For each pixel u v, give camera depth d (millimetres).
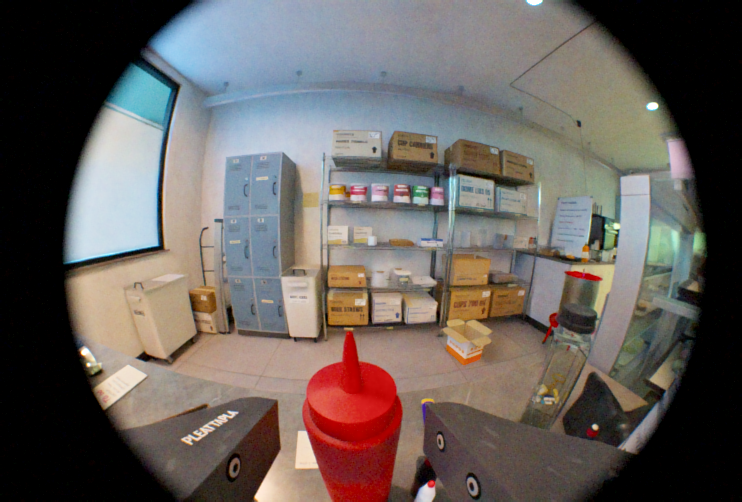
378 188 1793
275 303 1807
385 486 89
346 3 797
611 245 2091
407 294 2327
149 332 968
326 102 1944
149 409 139
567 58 904
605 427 108
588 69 898
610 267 1829
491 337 2013
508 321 2364
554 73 1152
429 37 1133
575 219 2113
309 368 1494
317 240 2212
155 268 1261
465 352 1572
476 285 2081
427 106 2096
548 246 2660
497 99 1889
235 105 1767
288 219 1936
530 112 1965
